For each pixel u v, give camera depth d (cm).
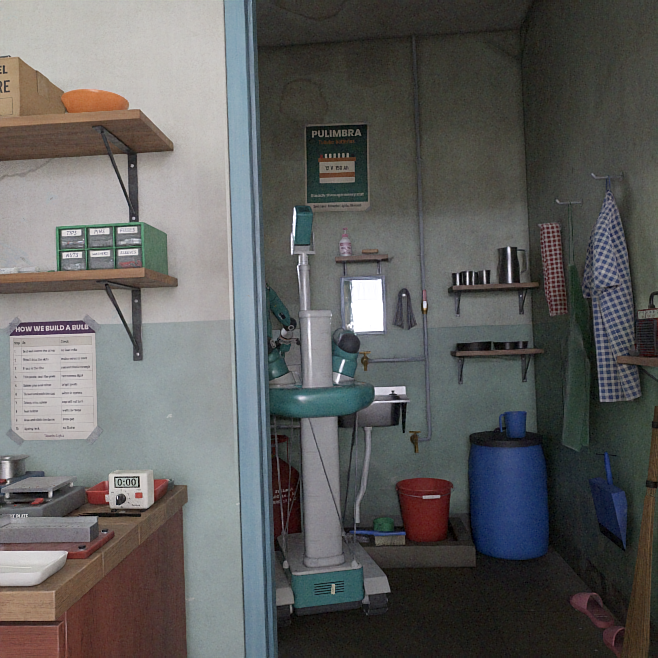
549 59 308.8
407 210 365.4
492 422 359.4
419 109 366.1
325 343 261.7
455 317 362.1
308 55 371.5
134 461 147.3
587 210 264.4
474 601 270.2
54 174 150.2
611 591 253.5
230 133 147.4
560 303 296.3
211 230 147.2
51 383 149.0
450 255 363.1
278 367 277.3
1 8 152.0
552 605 263.4
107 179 149.2
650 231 207.1
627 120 221.6
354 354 286.6
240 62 147.6
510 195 361.4
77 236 141.5
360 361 365.5
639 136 212.6
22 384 149.5
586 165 263.6
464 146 363.8
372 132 367.8
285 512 328.7
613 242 224.1
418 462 361.9
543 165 325.7
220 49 147.9
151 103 148.9
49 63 150.9
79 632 90.9
